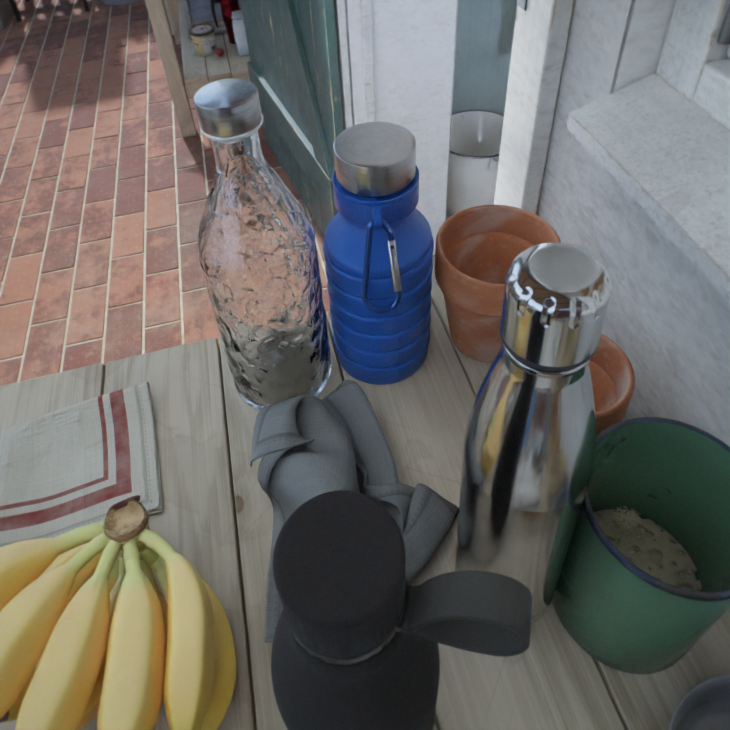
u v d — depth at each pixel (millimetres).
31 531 463
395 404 532
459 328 538
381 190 425
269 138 2303
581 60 489
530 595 182
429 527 428
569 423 268
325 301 1785
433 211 1783
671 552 406
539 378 256
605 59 458
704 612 310
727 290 334
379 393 541
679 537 409
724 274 334
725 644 391
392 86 1495
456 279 486
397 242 457
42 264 1979
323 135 1610
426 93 1530
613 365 454
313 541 187
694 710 359
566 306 228
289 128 1876
